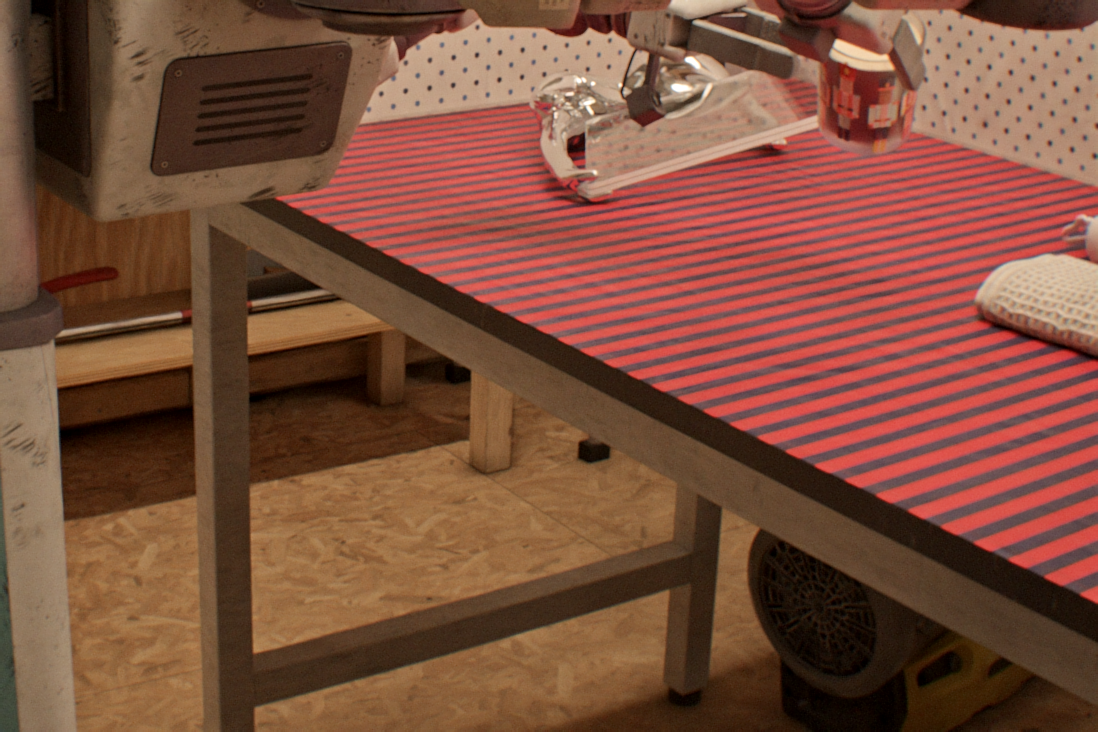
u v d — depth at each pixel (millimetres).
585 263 1605
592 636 2634
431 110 2117
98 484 3116
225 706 2074
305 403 3477
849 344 1414
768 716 2413
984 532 1096
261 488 3115
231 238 1962
